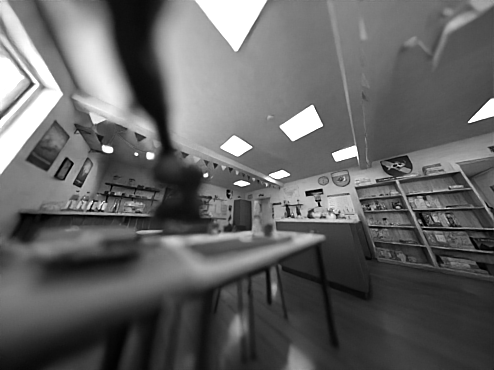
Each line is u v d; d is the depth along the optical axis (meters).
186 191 0.401
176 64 1.284
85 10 0.160
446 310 1.143
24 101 1.170
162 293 0.220
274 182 4.685
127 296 0.190
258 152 2.912
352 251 1.402
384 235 2.597
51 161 1.498
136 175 3.781
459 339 0.858
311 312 1.091
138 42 0.211
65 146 1.646
